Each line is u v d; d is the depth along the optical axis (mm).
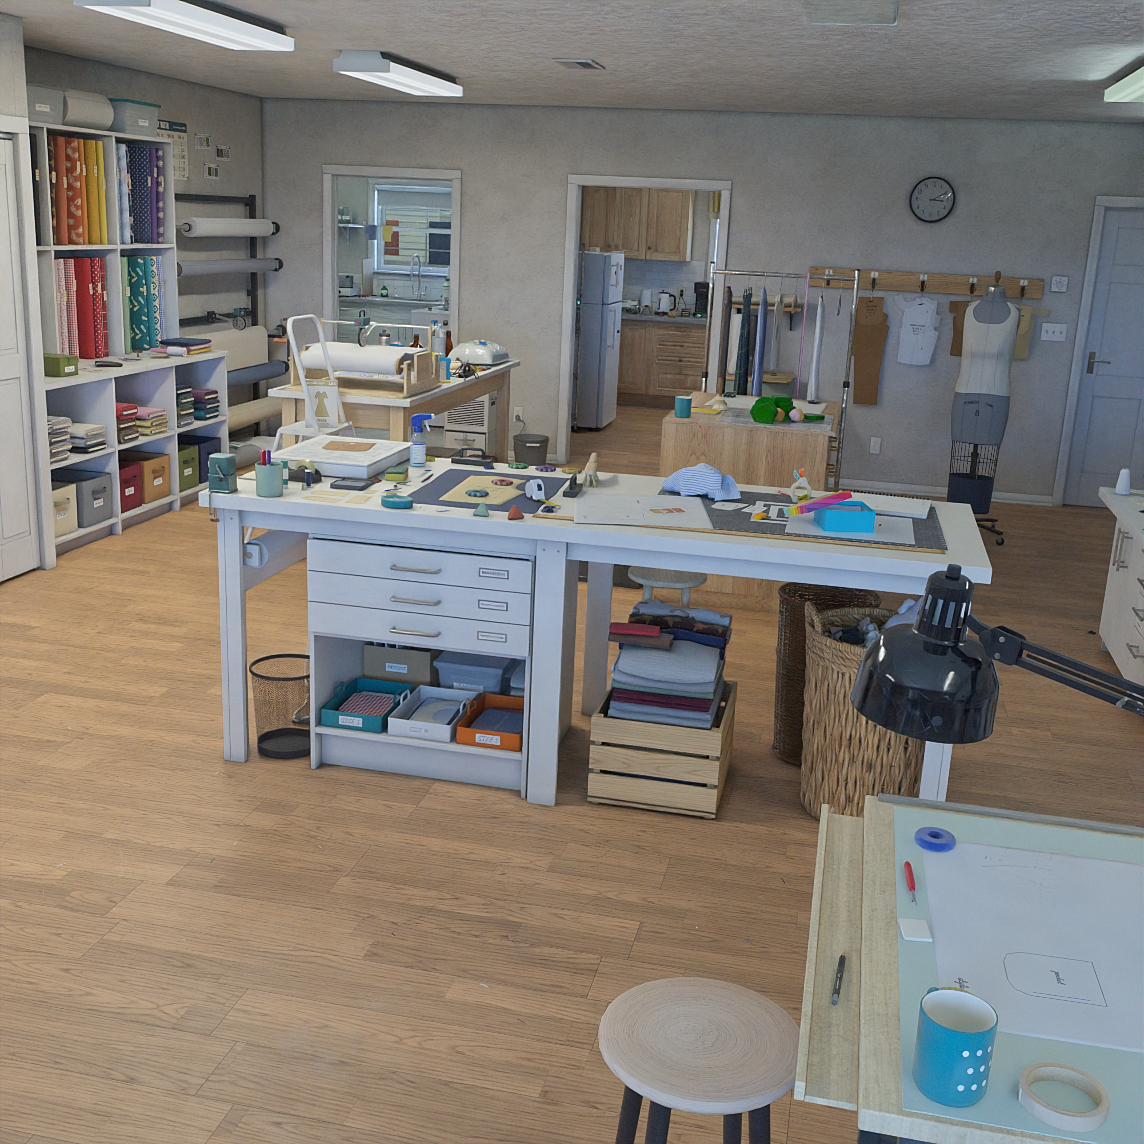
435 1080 2781
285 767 4292
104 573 6399
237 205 9403
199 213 8888
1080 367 8806
